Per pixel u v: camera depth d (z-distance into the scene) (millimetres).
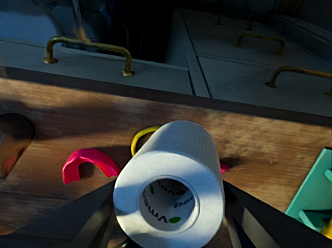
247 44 653
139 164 103
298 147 295
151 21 969
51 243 66
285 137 287
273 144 292
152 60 1098
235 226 113
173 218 116
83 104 263
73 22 1032
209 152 121
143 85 337
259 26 942
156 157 102
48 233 81
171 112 269
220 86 381
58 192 324
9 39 394
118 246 371
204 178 101
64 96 258
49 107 264
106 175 301
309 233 86
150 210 115
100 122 274
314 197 330
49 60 345
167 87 345
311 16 1035
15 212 341
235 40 668
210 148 130
